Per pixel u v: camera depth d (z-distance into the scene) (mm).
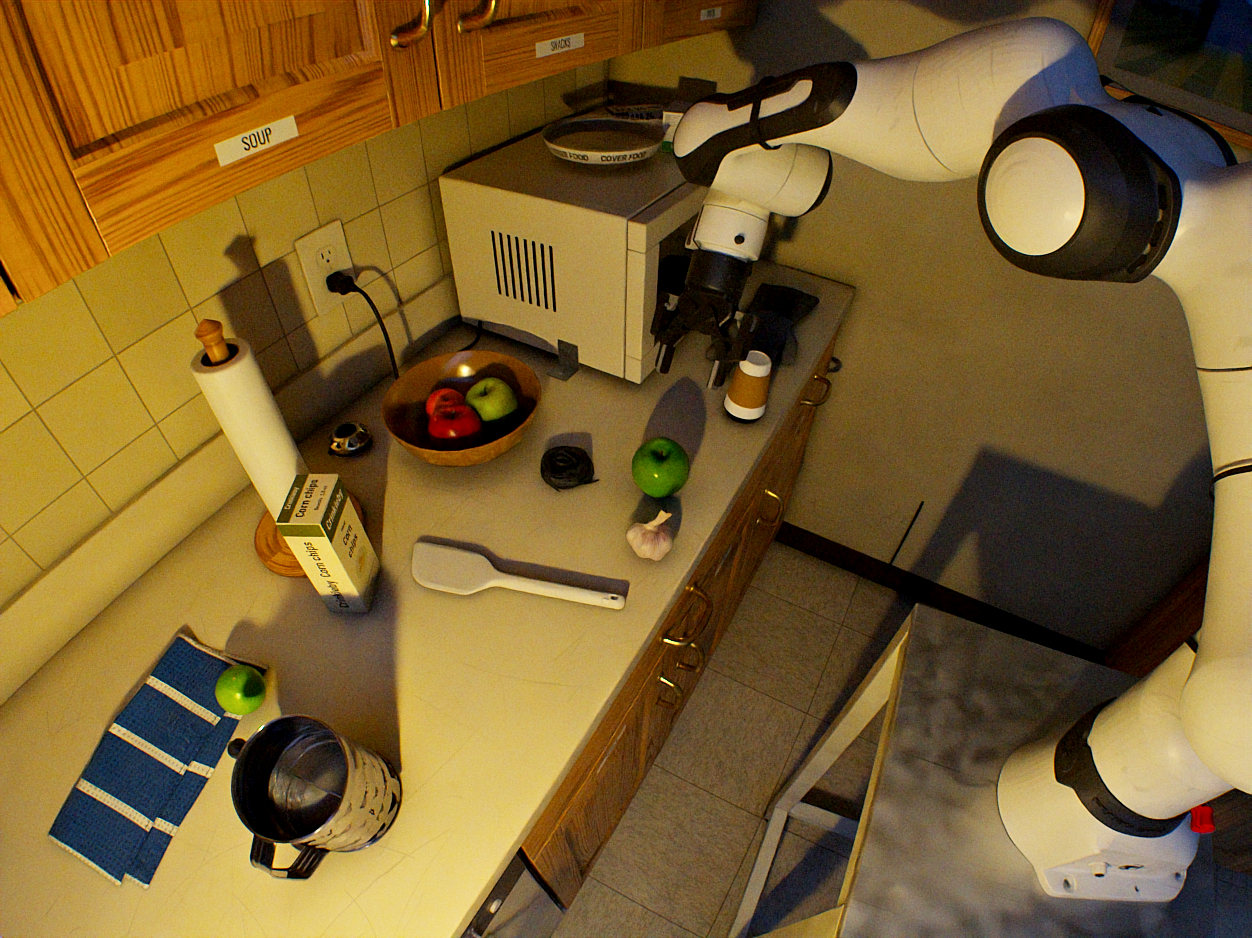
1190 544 1248
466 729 614
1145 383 1103
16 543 552
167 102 321
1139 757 388
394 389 887
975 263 1145
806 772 1076
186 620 673
